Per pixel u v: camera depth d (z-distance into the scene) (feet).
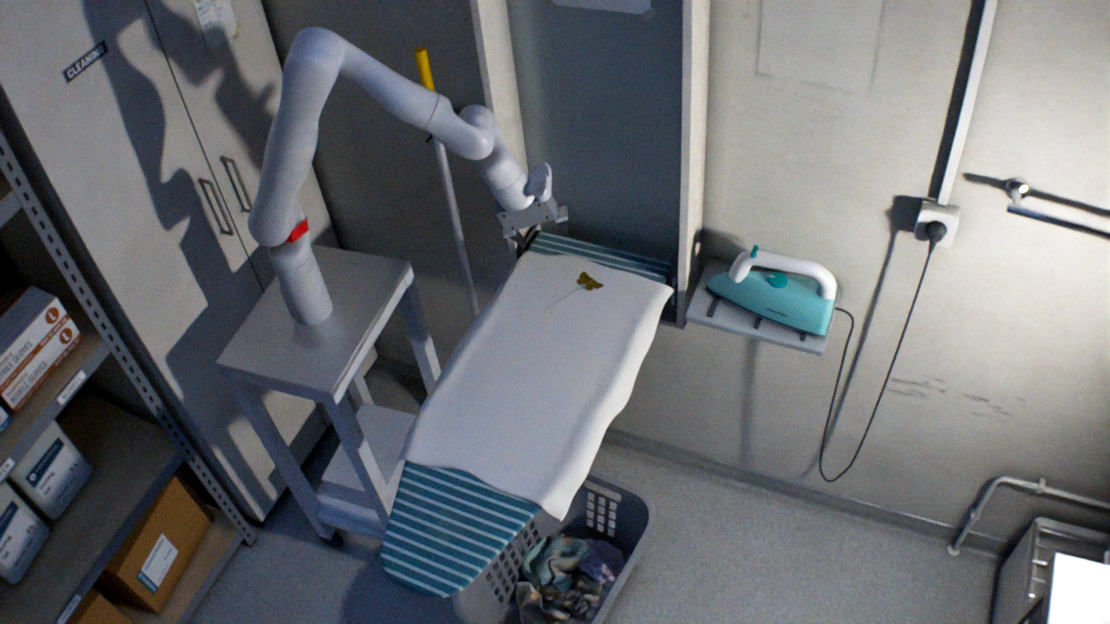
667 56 5.045
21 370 5.228
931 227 4.888
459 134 4.712
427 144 6.559
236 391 6.092
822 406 6.751
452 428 5.267
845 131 4.892
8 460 5.008
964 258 5.118
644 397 7.717
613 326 5.731
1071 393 5.434
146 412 7.051
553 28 5.251
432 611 7.401
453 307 7.996
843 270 5.663
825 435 6.450
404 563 4.638
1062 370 5.337
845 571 7.243
